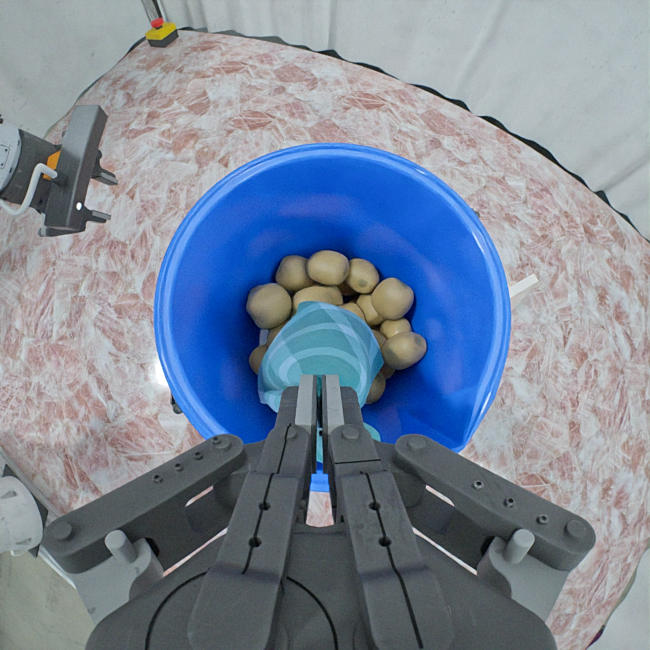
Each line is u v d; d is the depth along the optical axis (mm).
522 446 448
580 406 463
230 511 79
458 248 254
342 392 120
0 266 485
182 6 574
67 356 455
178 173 529
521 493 61
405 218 290
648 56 240
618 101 353
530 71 430
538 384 470
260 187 252
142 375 455
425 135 562
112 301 477
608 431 453
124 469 423
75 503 402
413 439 82
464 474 69
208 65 600
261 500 58
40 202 236
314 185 276
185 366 210
